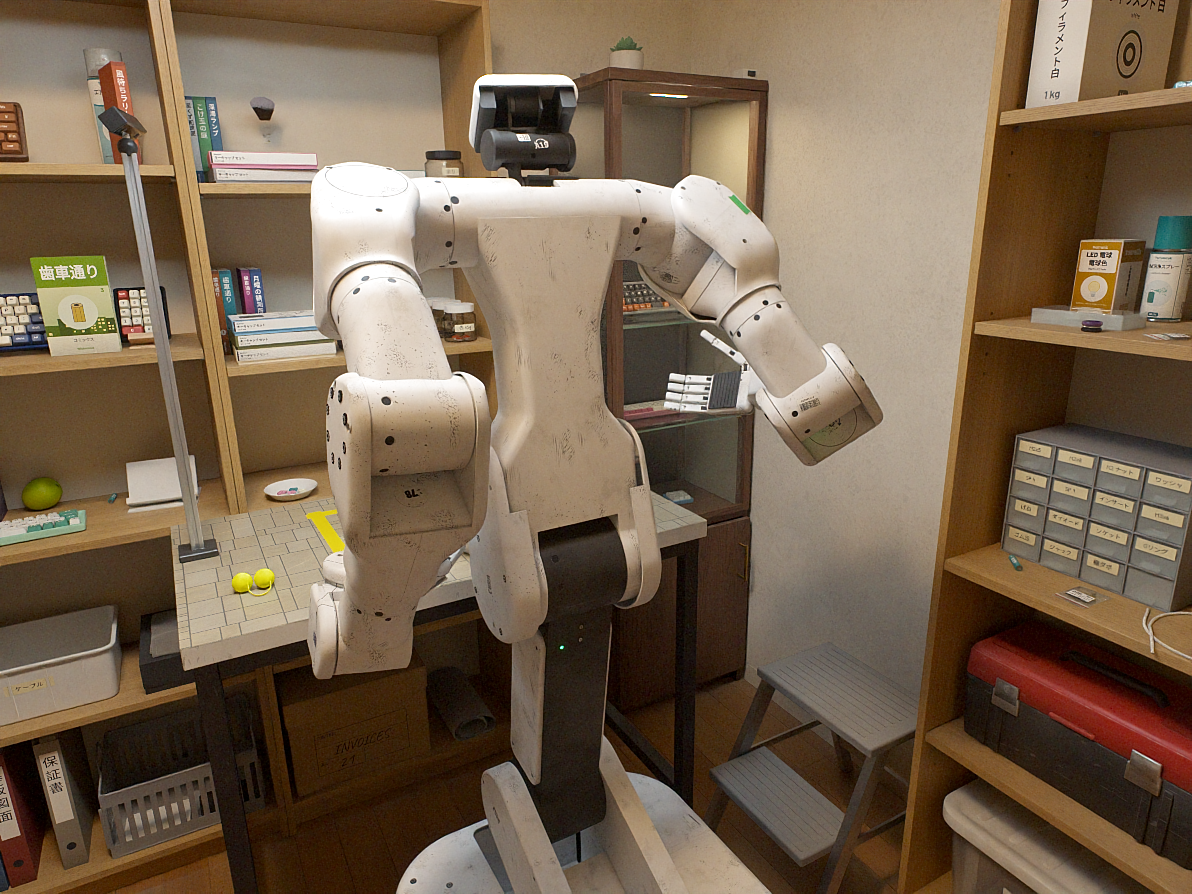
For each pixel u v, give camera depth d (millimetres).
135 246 1609
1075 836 1165
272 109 1602
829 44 1712
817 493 1958
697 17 2089
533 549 952
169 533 1504
